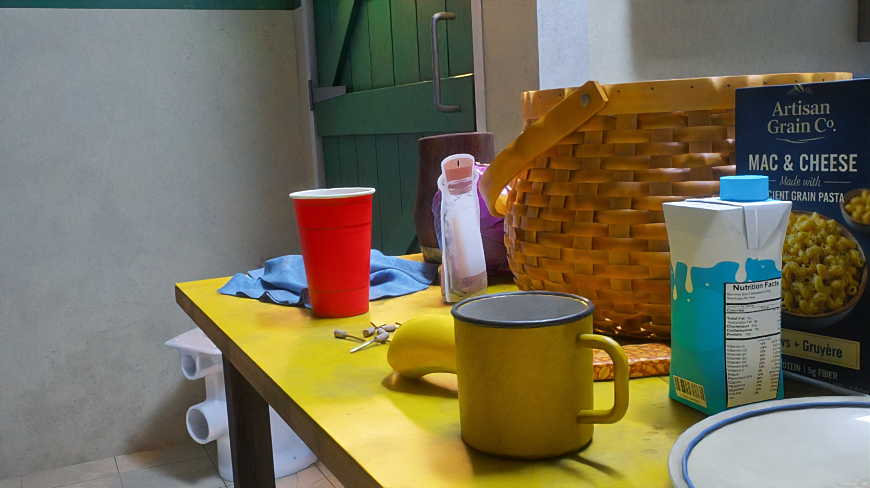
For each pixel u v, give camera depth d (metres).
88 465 2.485
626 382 0.470
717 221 0.520
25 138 2.349
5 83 2.314
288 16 2.624
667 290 0.682
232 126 2.587
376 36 2.096
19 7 2.309
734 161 0.670
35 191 2.374
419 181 1.191
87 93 2.404
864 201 0.546
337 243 0.869
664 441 0.511
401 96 1.949
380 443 0.532
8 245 2.360
